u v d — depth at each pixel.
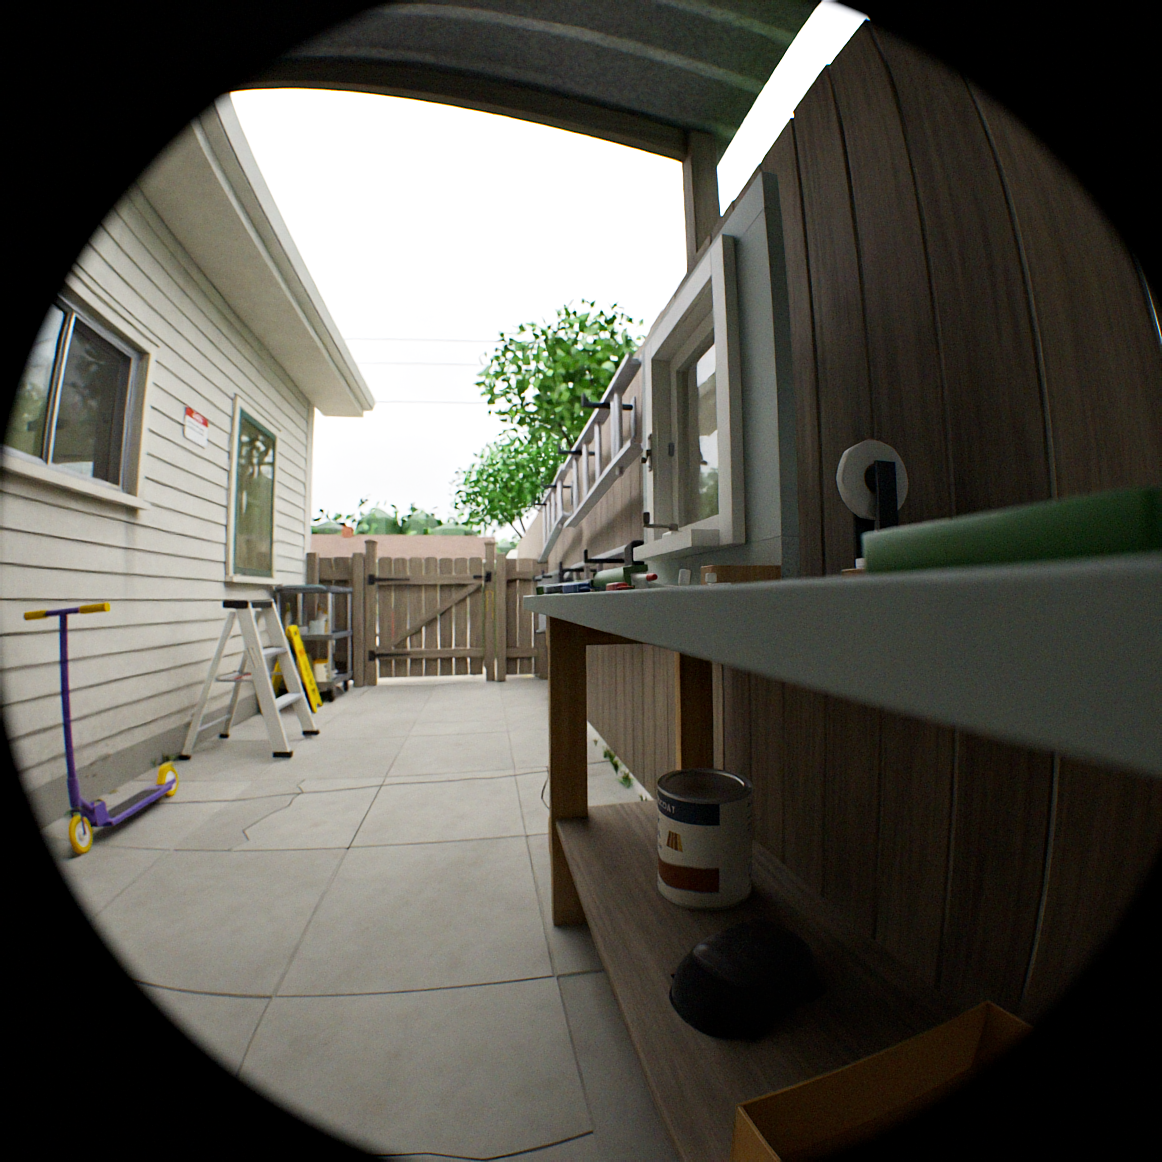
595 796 2.118
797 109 0.975
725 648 0.223
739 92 1.388
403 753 2.714
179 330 2.475
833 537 0.943
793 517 0.777
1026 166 0.518
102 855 1.384
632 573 0.992
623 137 1.522
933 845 0.704
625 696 2.355
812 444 1.000
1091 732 0.081
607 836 1.153
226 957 1.030
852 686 0.145
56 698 1.657
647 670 2.034
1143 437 0.440
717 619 0.231
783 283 0.788
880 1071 0.422
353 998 0.956
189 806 1.871
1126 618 0.076
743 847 0.880
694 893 0.862
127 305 1.998
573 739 1.267
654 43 1.258
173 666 2.523
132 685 2.172
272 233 2.499
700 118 1.504
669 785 0.943
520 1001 0.978
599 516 2.872
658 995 0.655
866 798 0.849
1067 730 0.085
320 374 4.161
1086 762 0.499
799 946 0.669
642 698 2.101
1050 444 0.552
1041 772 0.552
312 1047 0.808
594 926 0.818
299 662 3.643
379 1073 0.770
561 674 1.265
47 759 1.562
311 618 4.712
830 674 0.155
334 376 4.218
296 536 4.482
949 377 0.681
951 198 0.644
